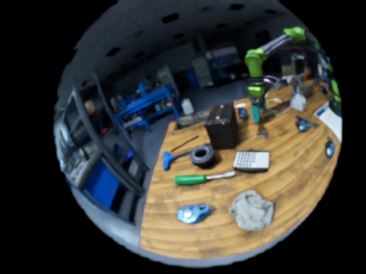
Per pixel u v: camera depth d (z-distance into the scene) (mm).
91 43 1105
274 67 4905
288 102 470
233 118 380
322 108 281
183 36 4815
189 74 7103
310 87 416
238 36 7490
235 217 167
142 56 5338
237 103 675
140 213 920
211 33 5574
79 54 956
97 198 533
